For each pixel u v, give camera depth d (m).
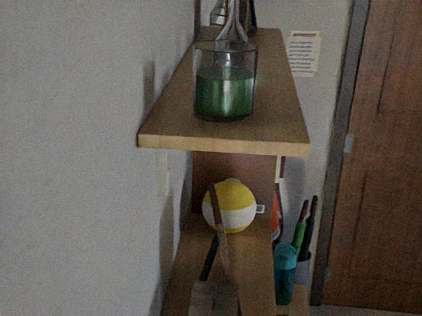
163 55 0.735
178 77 0.820
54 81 0.328
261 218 1.182
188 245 1.069
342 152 2.473
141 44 0.581
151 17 0.631
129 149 0.552
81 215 0.400
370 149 2.457
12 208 0.280
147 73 0.625
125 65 0.511
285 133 0.594
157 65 0.691
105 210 0.470
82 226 0.405
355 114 2.391
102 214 0.461
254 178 1.141
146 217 0.682
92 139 0.415
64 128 0.350
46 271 0.337
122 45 0.495
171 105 0.682
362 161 2.487
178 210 1.040
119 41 0.483
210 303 0.771
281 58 0.971
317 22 2.232
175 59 0.858
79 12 0.368
